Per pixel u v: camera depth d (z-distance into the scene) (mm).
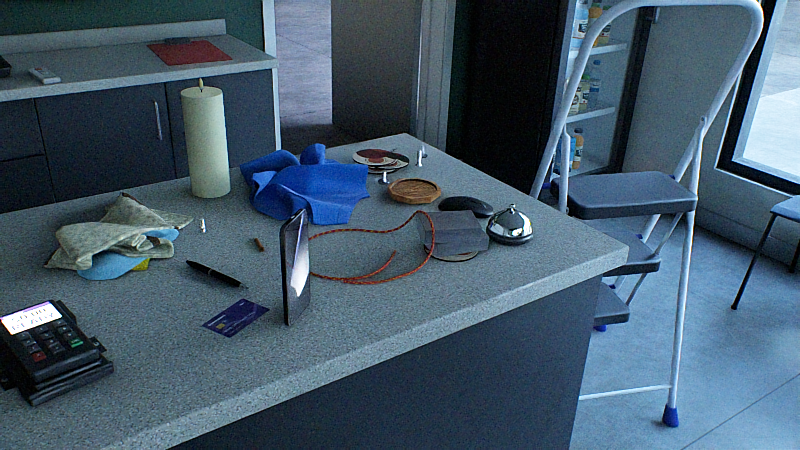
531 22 3233
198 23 2793
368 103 4226
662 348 2600
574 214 1927
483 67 3569
